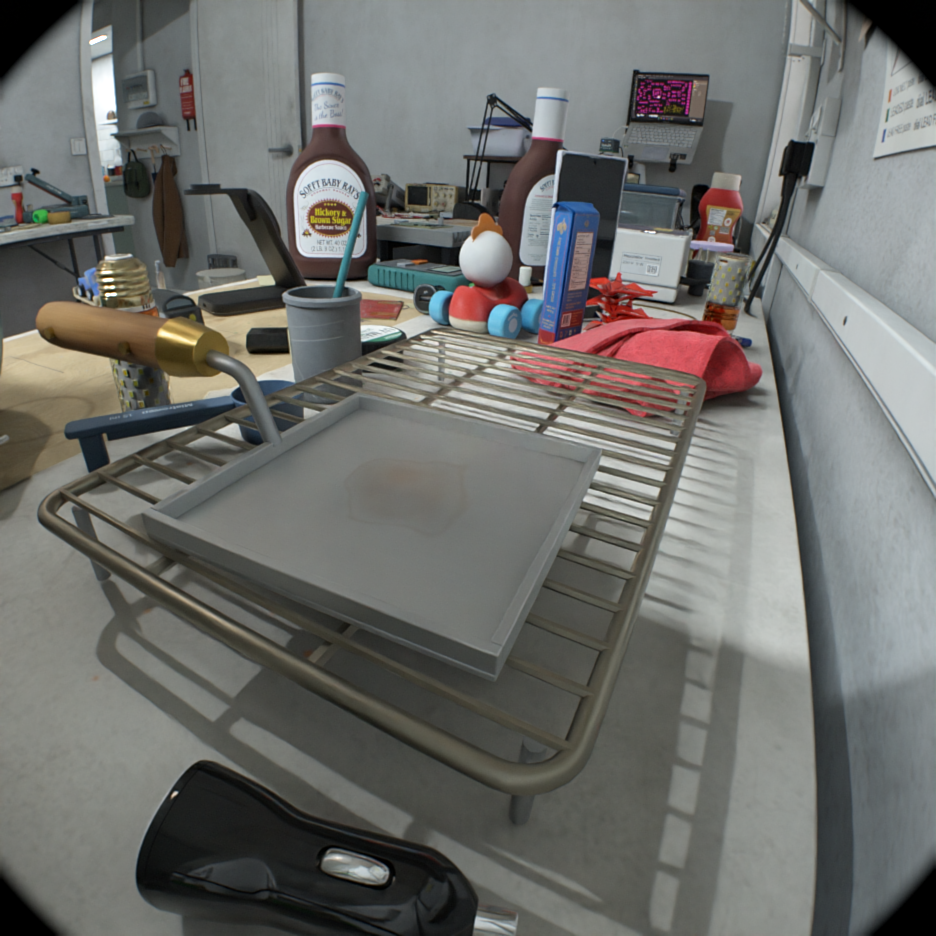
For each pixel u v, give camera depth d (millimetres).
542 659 158
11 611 158
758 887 102
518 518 155
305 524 147
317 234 640
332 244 647
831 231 410
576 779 125
